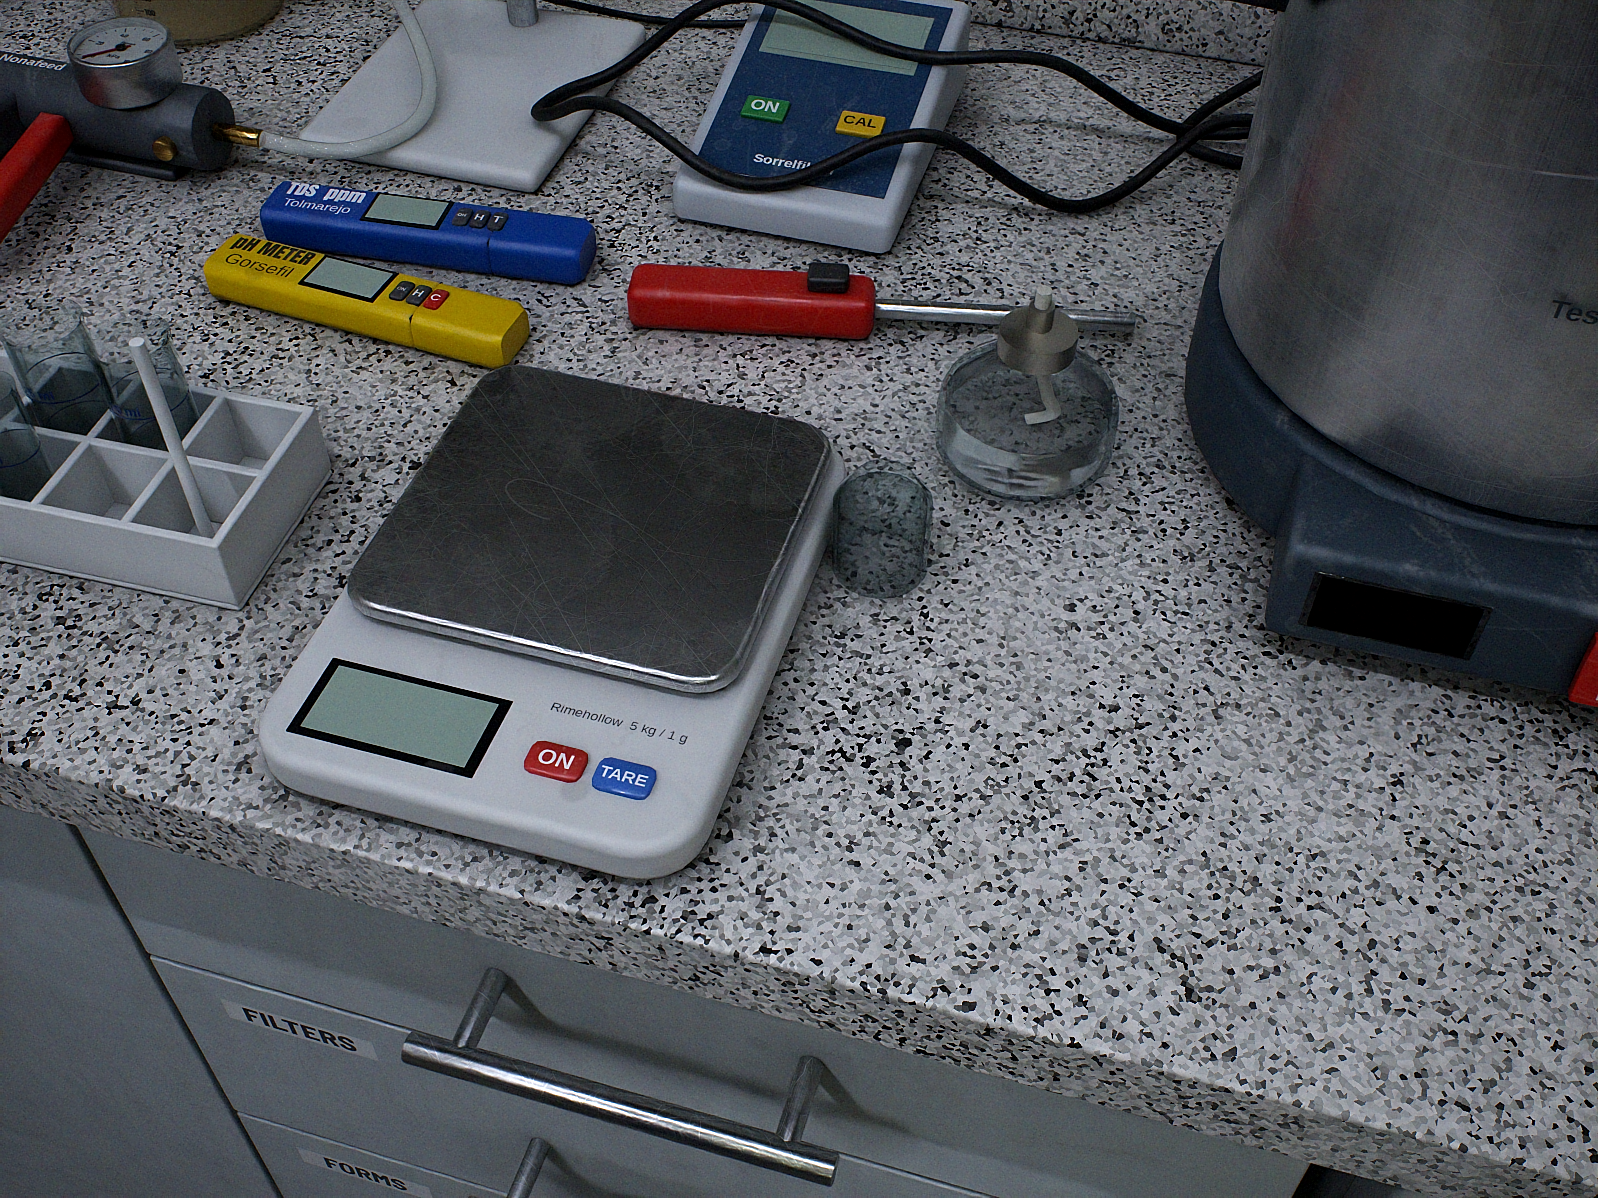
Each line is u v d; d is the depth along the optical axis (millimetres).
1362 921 531
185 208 797
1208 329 647
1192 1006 510
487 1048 693
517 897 536
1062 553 643
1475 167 493
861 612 621
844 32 813
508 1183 801
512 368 662
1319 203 550
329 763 541
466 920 558
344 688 562
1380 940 526
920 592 628
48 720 582
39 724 581
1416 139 503
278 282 726
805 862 545
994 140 844
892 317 728
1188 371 684
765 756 574
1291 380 595
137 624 614
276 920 663
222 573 602
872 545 645
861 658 605
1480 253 508
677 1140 594
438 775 538
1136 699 593
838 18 829
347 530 648
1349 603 573
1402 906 535
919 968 518
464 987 657
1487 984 516
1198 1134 571
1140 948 524
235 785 564
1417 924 531
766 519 605
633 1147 724
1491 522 570
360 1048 732
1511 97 474
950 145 762
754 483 618
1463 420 548
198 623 614
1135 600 626
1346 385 572
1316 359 579
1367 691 597
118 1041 816
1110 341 733
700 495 613
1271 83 576
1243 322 616
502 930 555
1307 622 586
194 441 632
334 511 655
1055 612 622
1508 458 550
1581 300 502
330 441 684
